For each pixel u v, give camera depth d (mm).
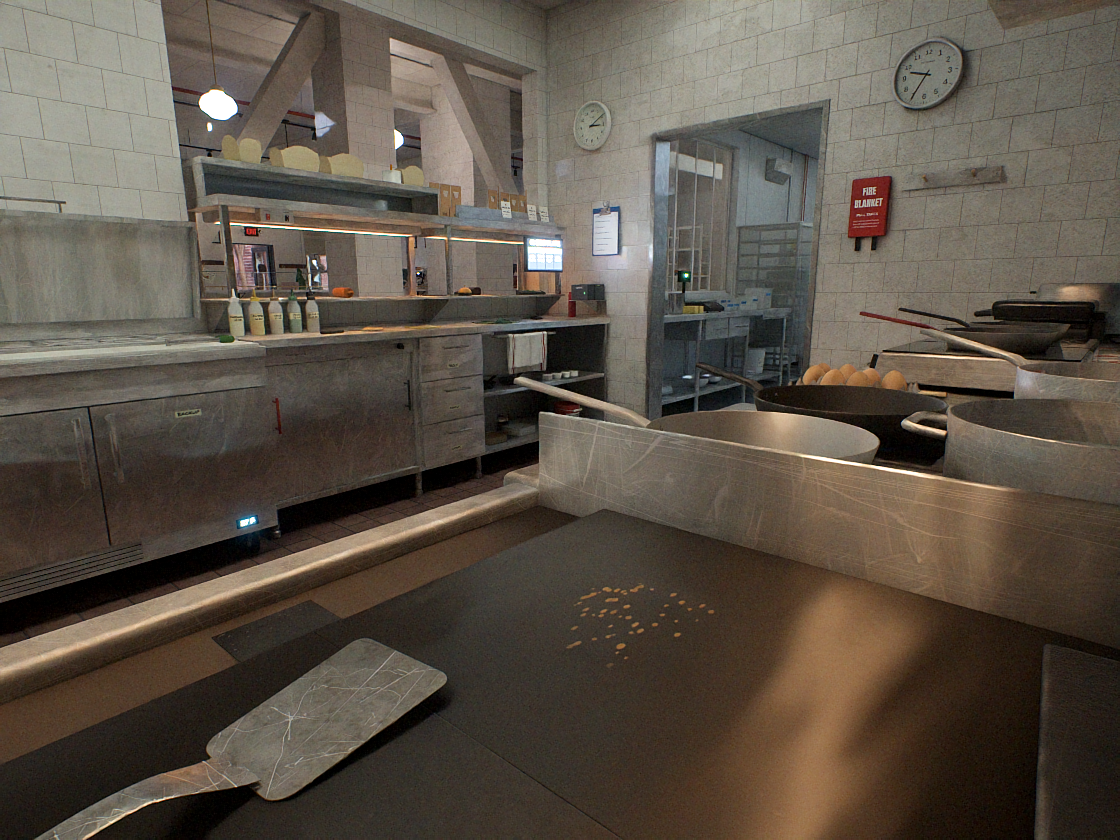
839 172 3433
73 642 393
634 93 4156
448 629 408
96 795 277
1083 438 626
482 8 4096
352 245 5602
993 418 636
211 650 416
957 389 1329
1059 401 629
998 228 3024
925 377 1333
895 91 3170
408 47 6007
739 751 300
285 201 3041
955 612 426
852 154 3378
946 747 302
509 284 8646
